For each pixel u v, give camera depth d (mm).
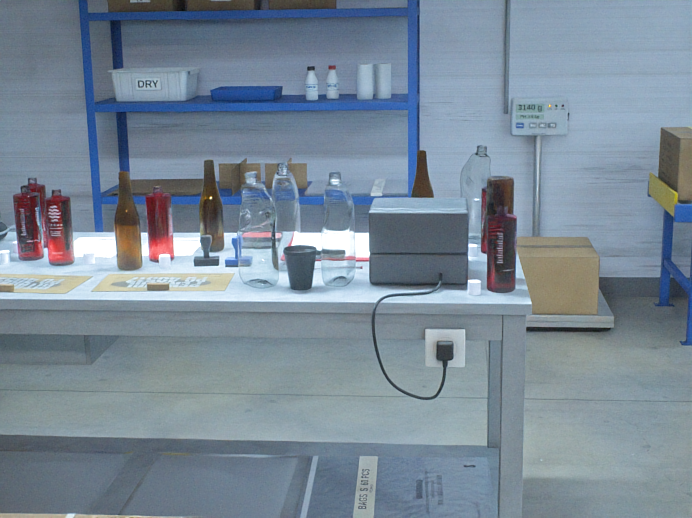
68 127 5312
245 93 4821
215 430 3664
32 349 2612
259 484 2782
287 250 2379
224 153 5269
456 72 5075
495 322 2251
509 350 2262
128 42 5186
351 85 5135
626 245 5190
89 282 2456
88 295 2344
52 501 2704
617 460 3373
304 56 5123
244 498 2704
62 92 5273
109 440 3083
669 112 5026
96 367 4331
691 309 4459
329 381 4126
